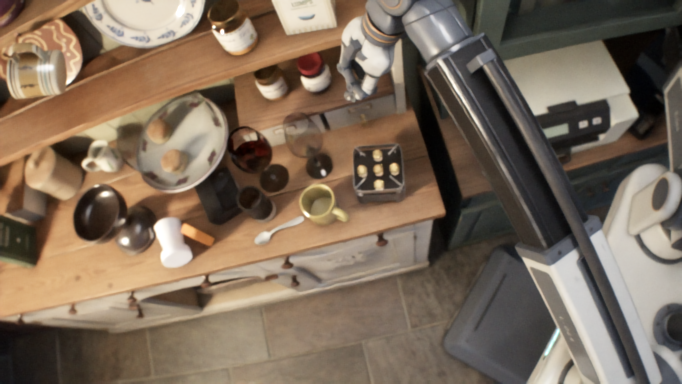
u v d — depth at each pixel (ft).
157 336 6.363
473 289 5.188
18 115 2.914
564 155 3.504
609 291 1.425
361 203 3.382
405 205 3.316
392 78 3.143
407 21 1.577
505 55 2.369
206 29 2.779
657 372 1.544
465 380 5.430
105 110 2.720
